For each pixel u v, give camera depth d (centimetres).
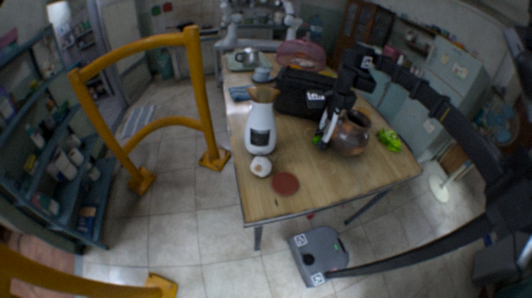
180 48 202.1
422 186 146.3
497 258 48.5
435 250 23.9
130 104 190.9
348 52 34.1
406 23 148.0
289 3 157.1
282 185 50.2
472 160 17.8
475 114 110.2
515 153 9.7
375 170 57.5
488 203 12.5
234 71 98.7
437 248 23.4
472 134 17.1
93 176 100.7
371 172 56.7
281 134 64.7
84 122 102.6
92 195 95.2
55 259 56.6
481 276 57.8
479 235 13.9
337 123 53.9
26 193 25.5
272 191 49.5
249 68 99.1
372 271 45.3
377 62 34.5
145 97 209.5
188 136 163.5
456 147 141.0
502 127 54.1
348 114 54.0
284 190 49.2
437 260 93.8
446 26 93.2
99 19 87.1
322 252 91.5
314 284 79.2
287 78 59.9
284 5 161.5
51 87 52.8
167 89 223.4
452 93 91.5
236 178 51.2
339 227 117.7
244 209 45.3
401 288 84.2
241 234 110.4
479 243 94.1
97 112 67.1
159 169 136.0
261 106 43.5
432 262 93.6
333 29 272.1
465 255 89.9
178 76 234.0
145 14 167.6
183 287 82.4
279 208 46.3
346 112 52.2
